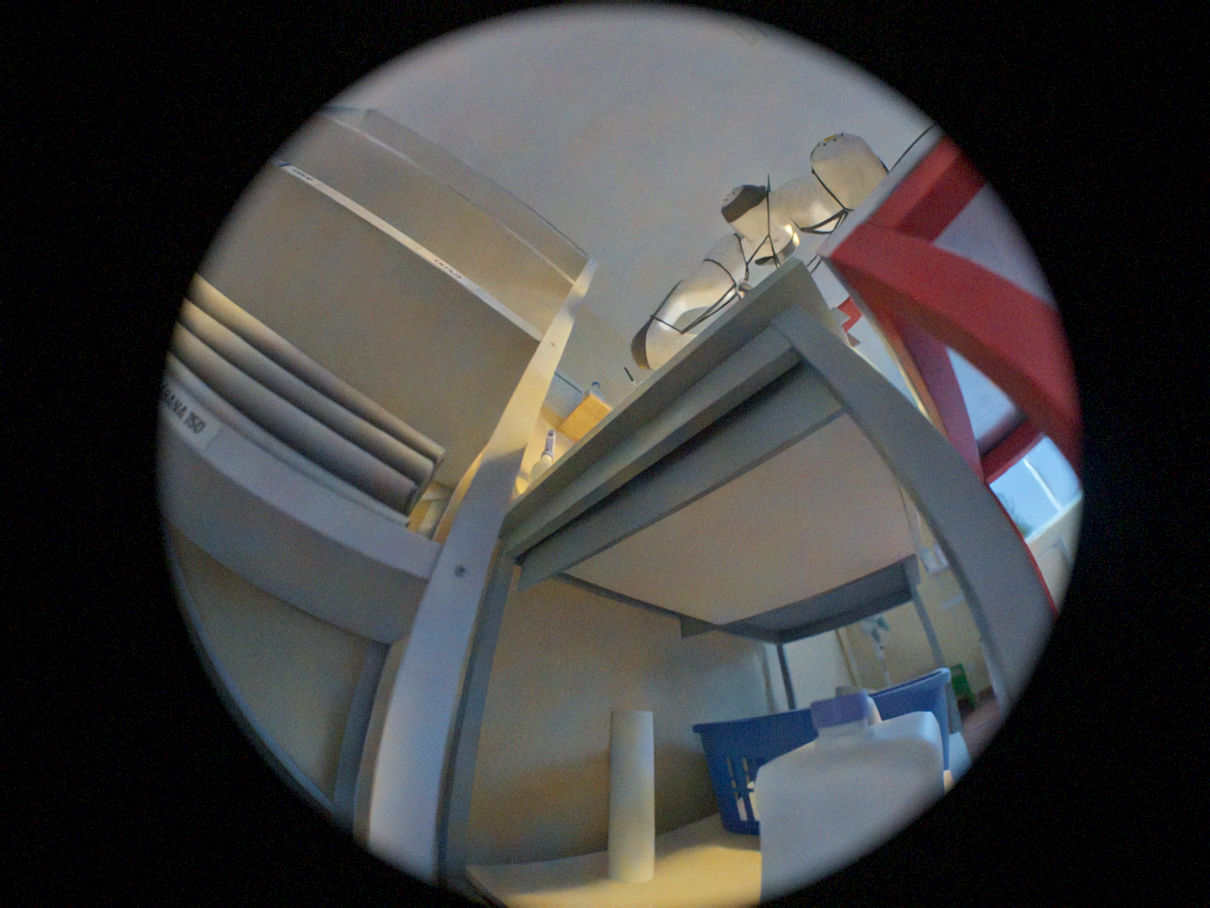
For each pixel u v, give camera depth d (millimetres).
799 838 100
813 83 910
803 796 118
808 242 1658
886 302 122
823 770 123
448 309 385
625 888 226
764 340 315
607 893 211
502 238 596
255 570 235
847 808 96
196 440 93
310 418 171
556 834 390
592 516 502
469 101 1079
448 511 653
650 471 440
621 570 511
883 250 108
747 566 500
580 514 538
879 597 1041
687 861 308
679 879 246
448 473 635
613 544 433
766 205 537
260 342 159
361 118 977
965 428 191
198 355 110
